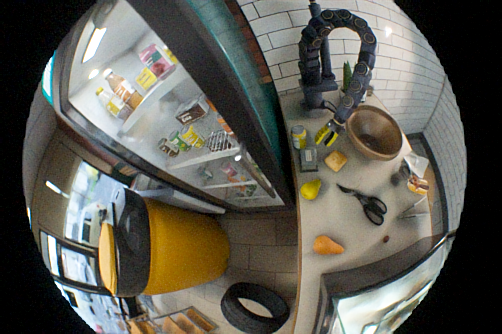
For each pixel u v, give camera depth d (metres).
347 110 0.291
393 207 0.275
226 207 1.125
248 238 1.342
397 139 0.287
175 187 0.678
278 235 1.231
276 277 1.012
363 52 0.161
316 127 0.593
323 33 0.223
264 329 0.417
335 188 0.435
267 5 0.304
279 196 0.739
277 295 0.838
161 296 1.266
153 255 0.588
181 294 1.215
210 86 0.184
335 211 0.398
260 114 0.345
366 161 0.410
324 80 0.473
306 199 0.470
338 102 0.597
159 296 1.274
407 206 0.233
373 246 0.263
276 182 0.534
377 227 0.286
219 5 0.203
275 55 0.573
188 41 0.114
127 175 2.352
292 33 0.435
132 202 0.665
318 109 0.581
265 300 0.888
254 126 0.265
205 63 0.148
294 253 1.073
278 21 0.384
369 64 0.169
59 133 0.676
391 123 0.315
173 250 0.728
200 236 1.059
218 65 0.153
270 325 0.436
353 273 0.216
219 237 1.305
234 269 1.214
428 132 0.478
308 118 0.638
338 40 0.388
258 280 1.059
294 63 0.601
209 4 0.138
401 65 0.264
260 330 0.413
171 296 1.230
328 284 0.208
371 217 0.316
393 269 0.110
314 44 0.285
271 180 0.517
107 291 0.819
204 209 1.382
